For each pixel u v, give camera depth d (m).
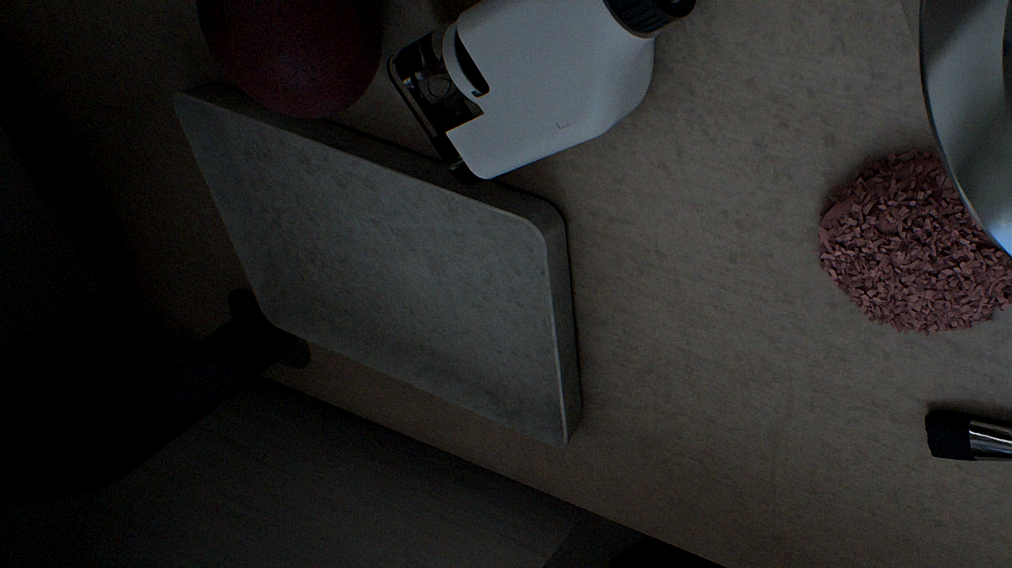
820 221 0.312
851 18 0.259
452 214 0.391
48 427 0.580
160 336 0.648
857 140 0.285
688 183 0.326
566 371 0.409
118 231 0.539
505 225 0.381
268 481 0.556
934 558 0.409
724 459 0.428
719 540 0.478
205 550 0.517
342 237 0.439
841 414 0.372
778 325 0.354
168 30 0.395
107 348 0.636
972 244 0.271
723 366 0.384
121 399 0.469
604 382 0.428
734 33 0.278
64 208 0.543
